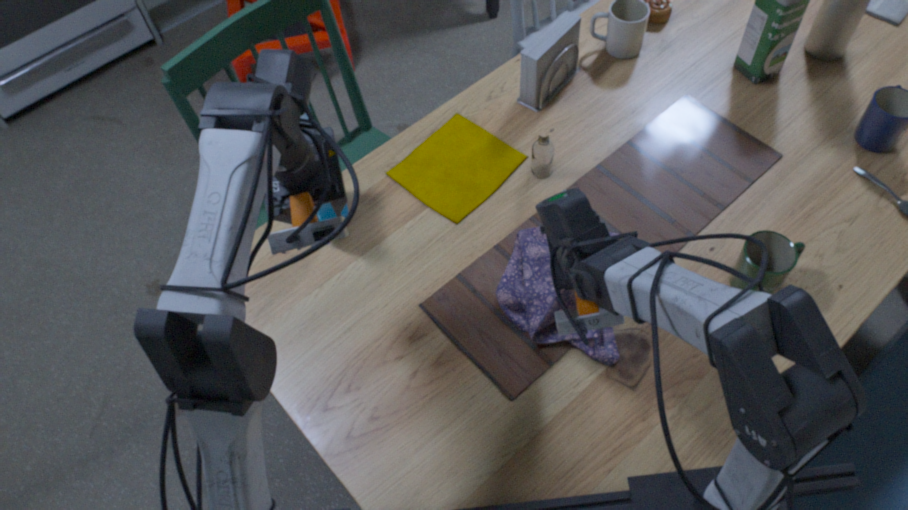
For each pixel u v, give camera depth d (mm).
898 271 1115
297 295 1144
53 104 2517
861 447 1246
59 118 2475
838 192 1209
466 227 1204
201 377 645
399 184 1264
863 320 1071
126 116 2463
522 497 948
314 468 1734
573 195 801
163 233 2165
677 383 1029
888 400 1292
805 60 1395
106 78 2581
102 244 2152
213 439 676
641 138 1295
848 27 1318
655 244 809
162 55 2638
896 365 1329
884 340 1850
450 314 1108
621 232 1179
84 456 1776
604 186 1236
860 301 1089
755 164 1248
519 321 1084
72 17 2359
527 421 1008
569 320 907
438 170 1276
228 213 632
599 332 1063
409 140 1323
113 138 2405
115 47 2541
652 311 637
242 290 649
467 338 1083
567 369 1050
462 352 1073
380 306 1125
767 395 542
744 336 548
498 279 1139
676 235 1171
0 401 1872
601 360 1040
